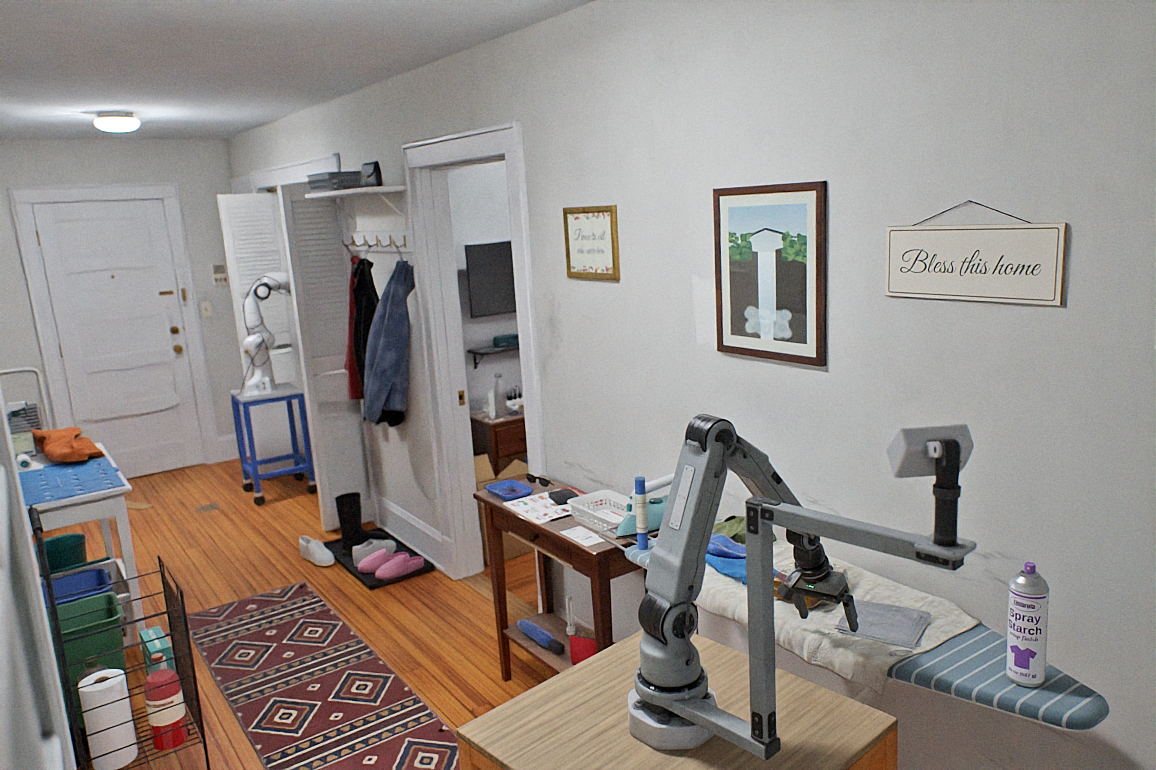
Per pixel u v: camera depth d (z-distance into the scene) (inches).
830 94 82.93
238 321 240.17
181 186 256.47
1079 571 71.27
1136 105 62.37
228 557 194.77
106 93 162.07
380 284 182.88
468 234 206.20
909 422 81.86
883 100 78.45
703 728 62.69
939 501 45.06
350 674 141.55
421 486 183.36
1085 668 72.32
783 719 65.17
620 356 117.48
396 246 166.20
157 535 211.64
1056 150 67.17
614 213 112.52
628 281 113.24
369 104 171.47
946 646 71.55
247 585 179.19
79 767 122.96
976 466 77.04
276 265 242.95
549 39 118.53
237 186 257.96
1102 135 64.43
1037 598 63.68
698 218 100.48
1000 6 68.84
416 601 166.64
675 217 103.69
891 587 82.01
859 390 85.92
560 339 129.08
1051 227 68.04
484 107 135.67
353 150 182.28
